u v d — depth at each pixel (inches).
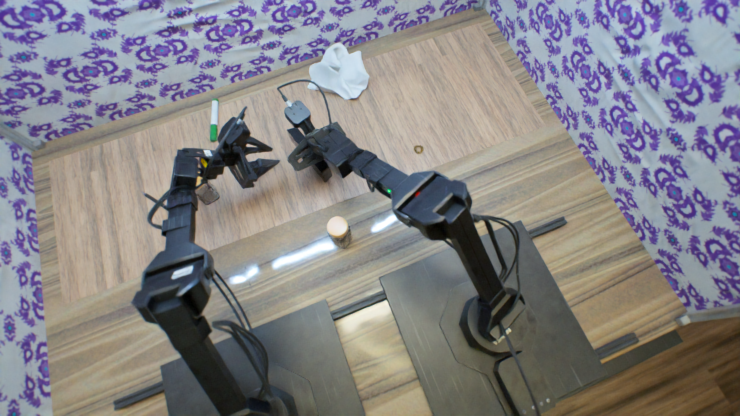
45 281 37.71
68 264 38.28
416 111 44.76
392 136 43.55
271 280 37.72
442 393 33.17
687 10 27.07
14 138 40.73
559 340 34.72
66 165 42.26
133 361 35.07
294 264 38.30
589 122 40.03
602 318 36.40
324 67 43.70
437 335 34.88
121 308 36.77
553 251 38.75
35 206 40.56
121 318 36.44
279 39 43.36
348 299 37.06
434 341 34.69
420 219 23.47
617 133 37.01
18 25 32.14
